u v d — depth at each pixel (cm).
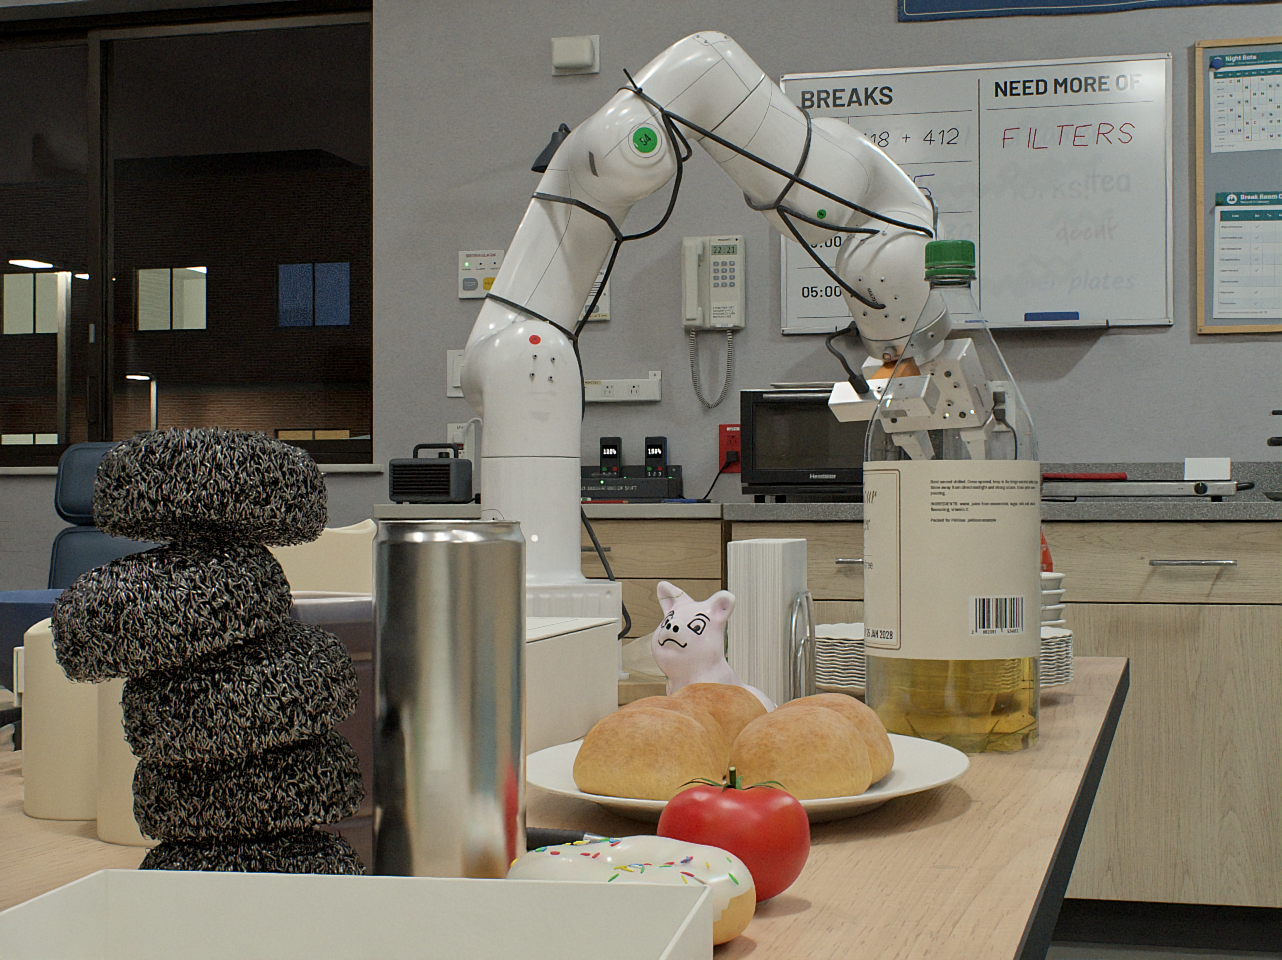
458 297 499.8
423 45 503.1
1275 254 449.9
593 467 488.1
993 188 465.8
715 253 479.3
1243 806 403.2
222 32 533.1
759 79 166.2
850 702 107.6
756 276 480.9
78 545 469.0
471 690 73.6
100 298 541.4
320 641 71.9
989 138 466.2
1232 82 452.7
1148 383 457.6
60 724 99.1
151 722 69.7
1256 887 402.4
